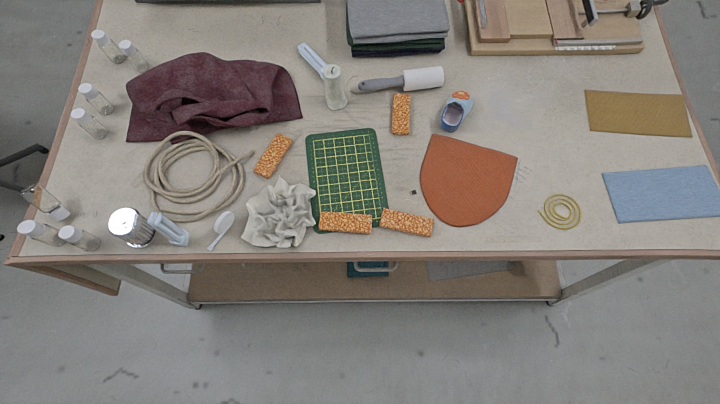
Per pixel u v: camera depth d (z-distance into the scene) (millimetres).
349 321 1744
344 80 1115
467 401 1628
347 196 978
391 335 1723
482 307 1770
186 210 955
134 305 1765
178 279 1810
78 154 1022
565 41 1127
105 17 1196
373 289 1626
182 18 1200
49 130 2103
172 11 1210
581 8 1190
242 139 1041
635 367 1681
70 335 1719
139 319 1743
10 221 1913
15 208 1937
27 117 2130
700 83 2230
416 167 1013
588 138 1047
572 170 1011
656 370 1679
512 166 1005
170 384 1645
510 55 1150
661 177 1000
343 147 1031
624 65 1138
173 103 1042
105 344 1704
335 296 1615
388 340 1715
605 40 1128
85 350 1696
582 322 1747
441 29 1070
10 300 1778
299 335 1721
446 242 938
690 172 1006
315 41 1168
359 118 1068
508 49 1131
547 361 1687
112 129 1051
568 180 1000
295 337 1718
